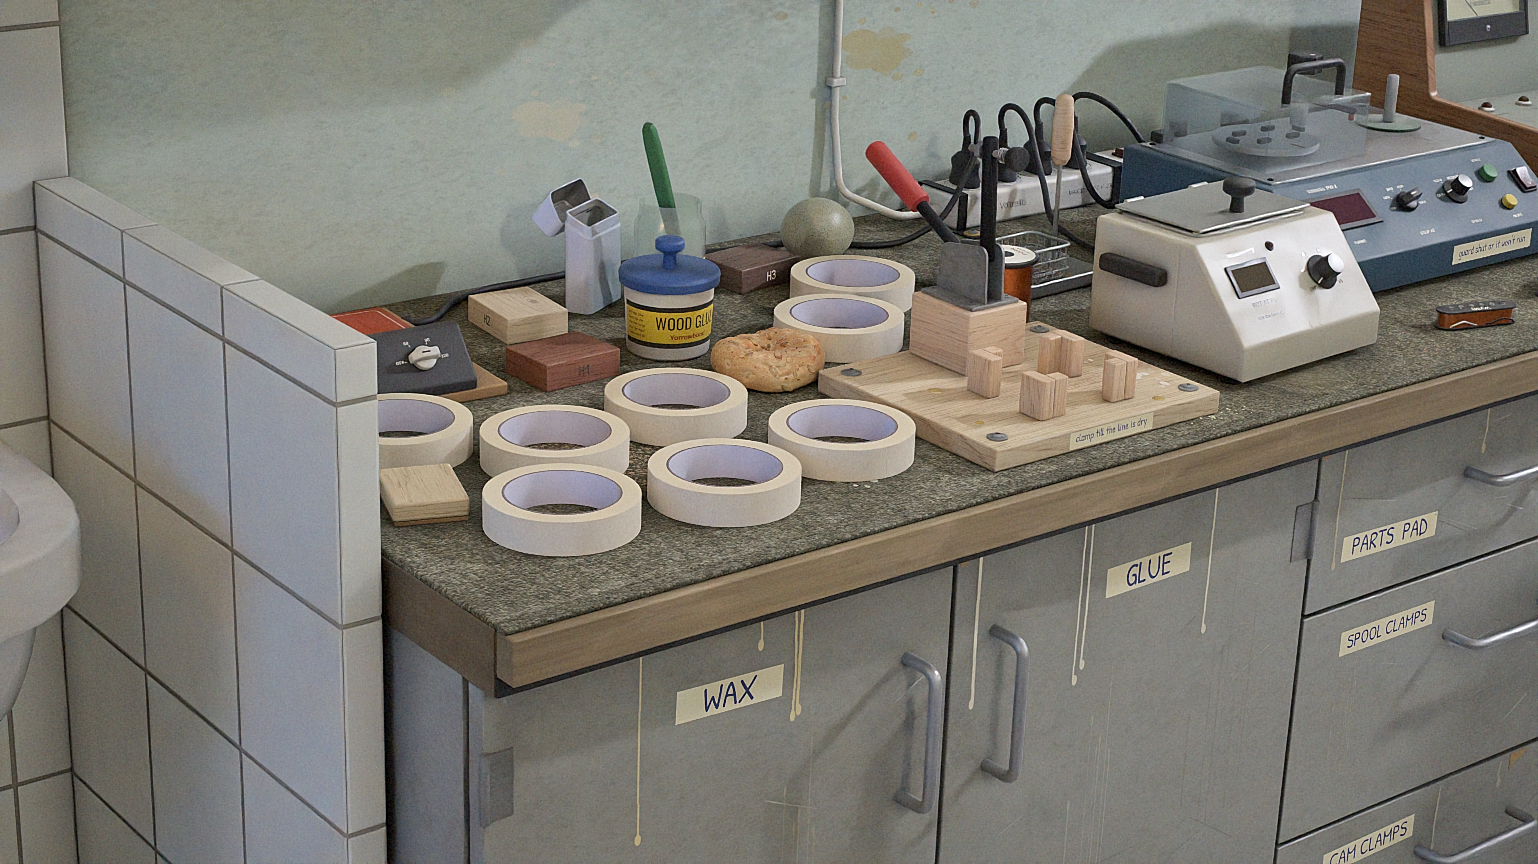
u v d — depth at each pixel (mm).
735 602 1707
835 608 1823
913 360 2052
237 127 2070
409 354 1963
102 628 2026
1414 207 2336
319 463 1676
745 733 1805
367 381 1653
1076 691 2009
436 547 1724
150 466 1892
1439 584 2266
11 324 1994
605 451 1832
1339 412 2041
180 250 1812
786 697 1819
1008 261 2155
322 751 1754
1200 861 2173
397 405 1914
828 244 2310
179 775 1959
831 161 2459
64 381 1991
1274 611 2133
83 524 2016
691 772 1785
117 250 1866
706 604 1692
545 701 1686
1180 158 2370
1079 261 2329
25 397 2019
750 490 1770
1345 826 2288
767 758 1825
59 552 1666
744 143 2389
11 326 1994
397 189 2177
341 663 1708
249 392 1738
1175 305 2092
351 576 1690
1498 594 2327
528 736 1686
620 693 1724
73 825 2159
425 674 1703
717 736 1790
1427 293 2322
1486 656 2345
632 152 2314
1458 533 2261
